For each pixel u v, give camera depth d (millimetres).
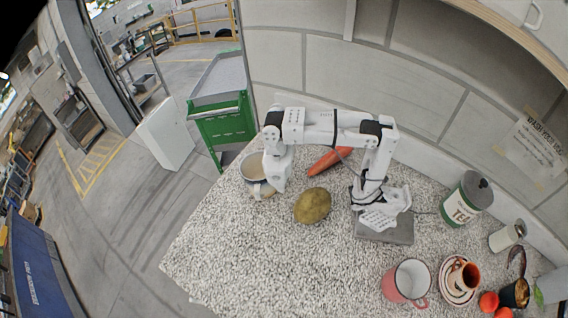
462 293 414
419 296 362
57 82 1002
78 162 1867
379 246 477
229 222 498
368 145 279
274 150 296
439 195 540
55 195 1631
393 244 479
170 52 3322
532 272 430
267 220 502
